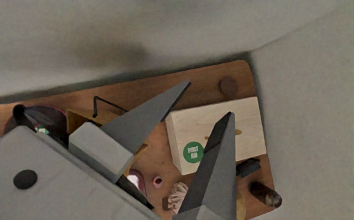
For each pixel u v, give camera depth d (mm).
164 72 721
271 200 563
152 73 686
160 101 114
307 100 511
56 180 65
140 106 105
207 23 323
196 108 498
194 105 622
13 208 57
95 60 391
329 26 419
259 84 683
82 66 412
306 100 514
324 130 484
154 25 285
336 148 465
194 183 112
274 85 614
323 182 521
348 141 435
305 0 315
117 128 91
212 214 82
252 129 529
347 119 426
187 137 493
